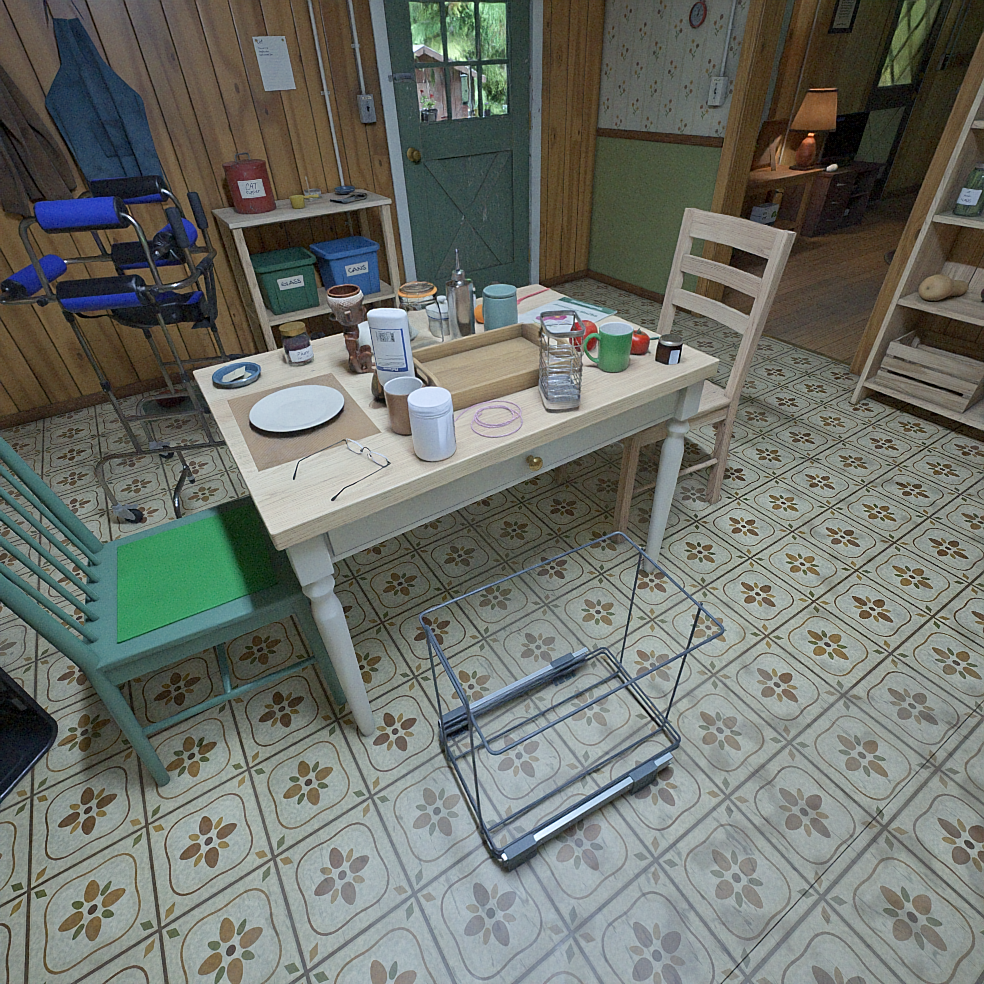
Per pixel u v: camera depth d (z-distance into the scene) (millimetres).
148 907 1129
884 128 5375
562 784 1288
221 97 2549
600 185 3828
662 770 1305
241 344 3143
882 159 5615
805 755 1319
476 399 1200
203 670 1574
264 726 1432
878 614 1637
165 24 2329
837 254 4478
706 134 3052
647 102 3289
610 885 1128
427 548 1936
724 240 1694
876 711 1399
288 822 1246
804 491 2103
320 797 1286
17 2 2086
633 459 1708
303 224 3003
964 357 2390
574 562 1854
